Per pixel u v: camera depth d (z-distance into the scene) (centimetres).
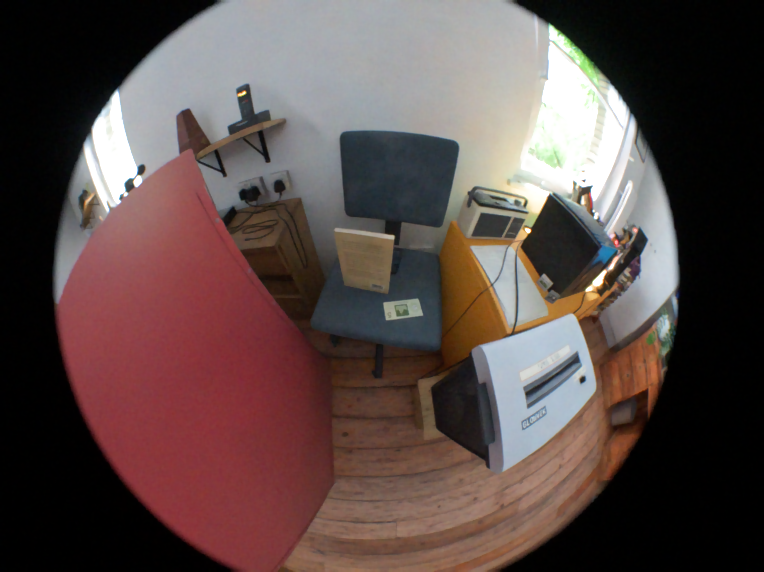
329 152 58.4
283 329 41.0
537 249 47.0
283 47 19.8
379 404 78.7
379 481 52.4
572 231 29.2
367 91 39.1
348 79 35.0
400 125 49.5
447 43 18.3
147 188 6.5
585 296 39.5
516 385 19.6
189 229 14.1
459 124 45.5
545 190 61.9
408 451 62.2
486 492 36.1
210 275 18.5
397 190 57.3
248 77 26.4
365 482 52.2
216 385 16.2
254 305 29.5
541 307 39.1
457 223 61.5
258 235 56.4
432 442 63.7
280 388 34.2
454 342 68.4
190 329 14.0
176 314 12.1
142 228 7.1
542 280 42.9
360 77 34.5
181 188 11.3
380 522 34.4
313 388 56.9
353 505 42.7
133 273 6.5
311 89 37.0
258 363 28.0
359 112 45.8
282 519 12.0
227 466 10.9
